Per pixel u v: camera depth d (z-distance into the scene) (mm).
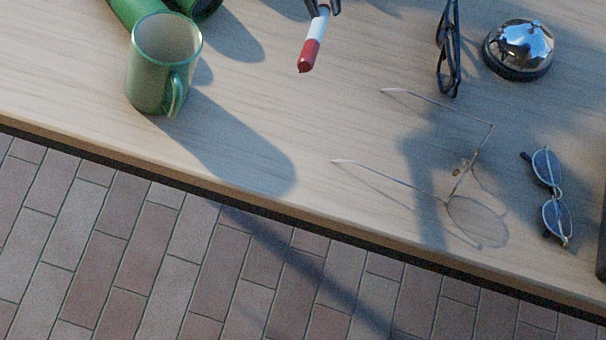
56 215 2097
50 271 2035
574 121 1310
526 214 1240
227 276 2043
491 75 1342
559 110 1318
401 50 1357
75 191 2127
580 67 1354
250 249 2075
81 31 1354
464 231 1226
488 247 1216
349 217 1229
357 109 1308
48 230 2080
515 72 1328
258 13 1379
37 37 1346
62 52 1336
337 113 1303
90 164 2160
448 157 1277
